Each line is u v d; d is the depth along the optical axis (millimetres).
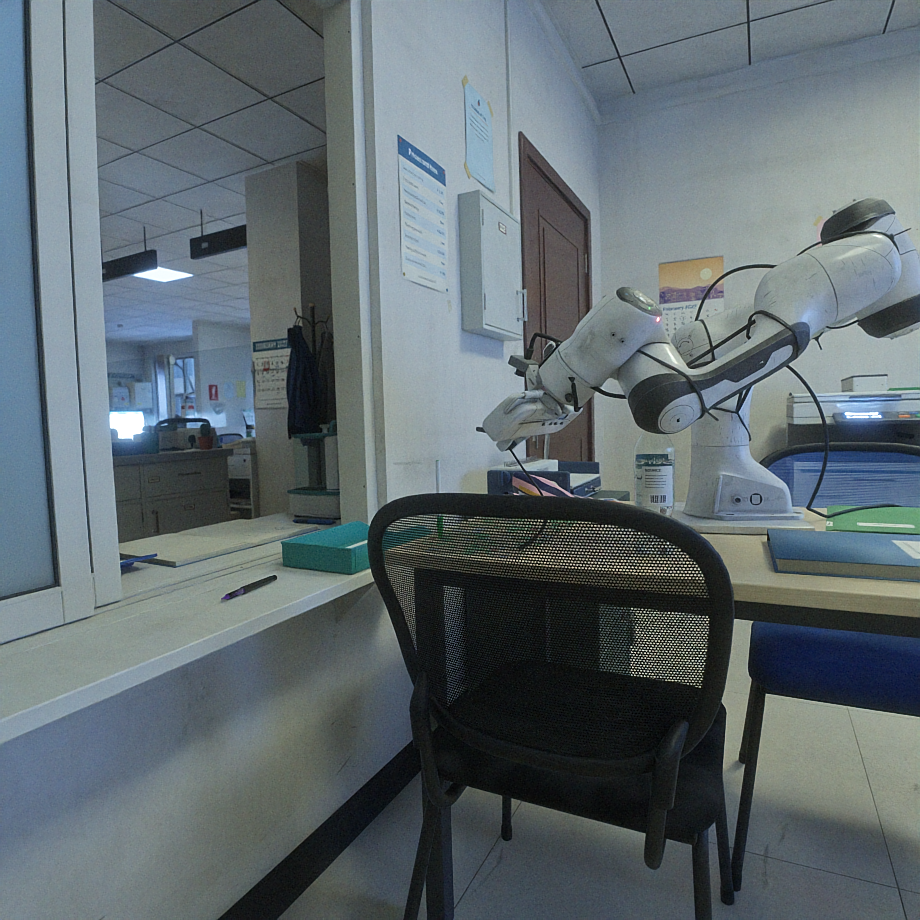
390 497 1475
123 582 1049
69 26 838
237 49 2748
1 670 666
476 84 1911
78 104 856
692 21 2629
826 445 1074
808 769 1524
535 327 2423
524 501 648
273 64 2883
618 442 3452
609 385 3452
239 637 817
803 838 1271
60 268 807
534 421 909
